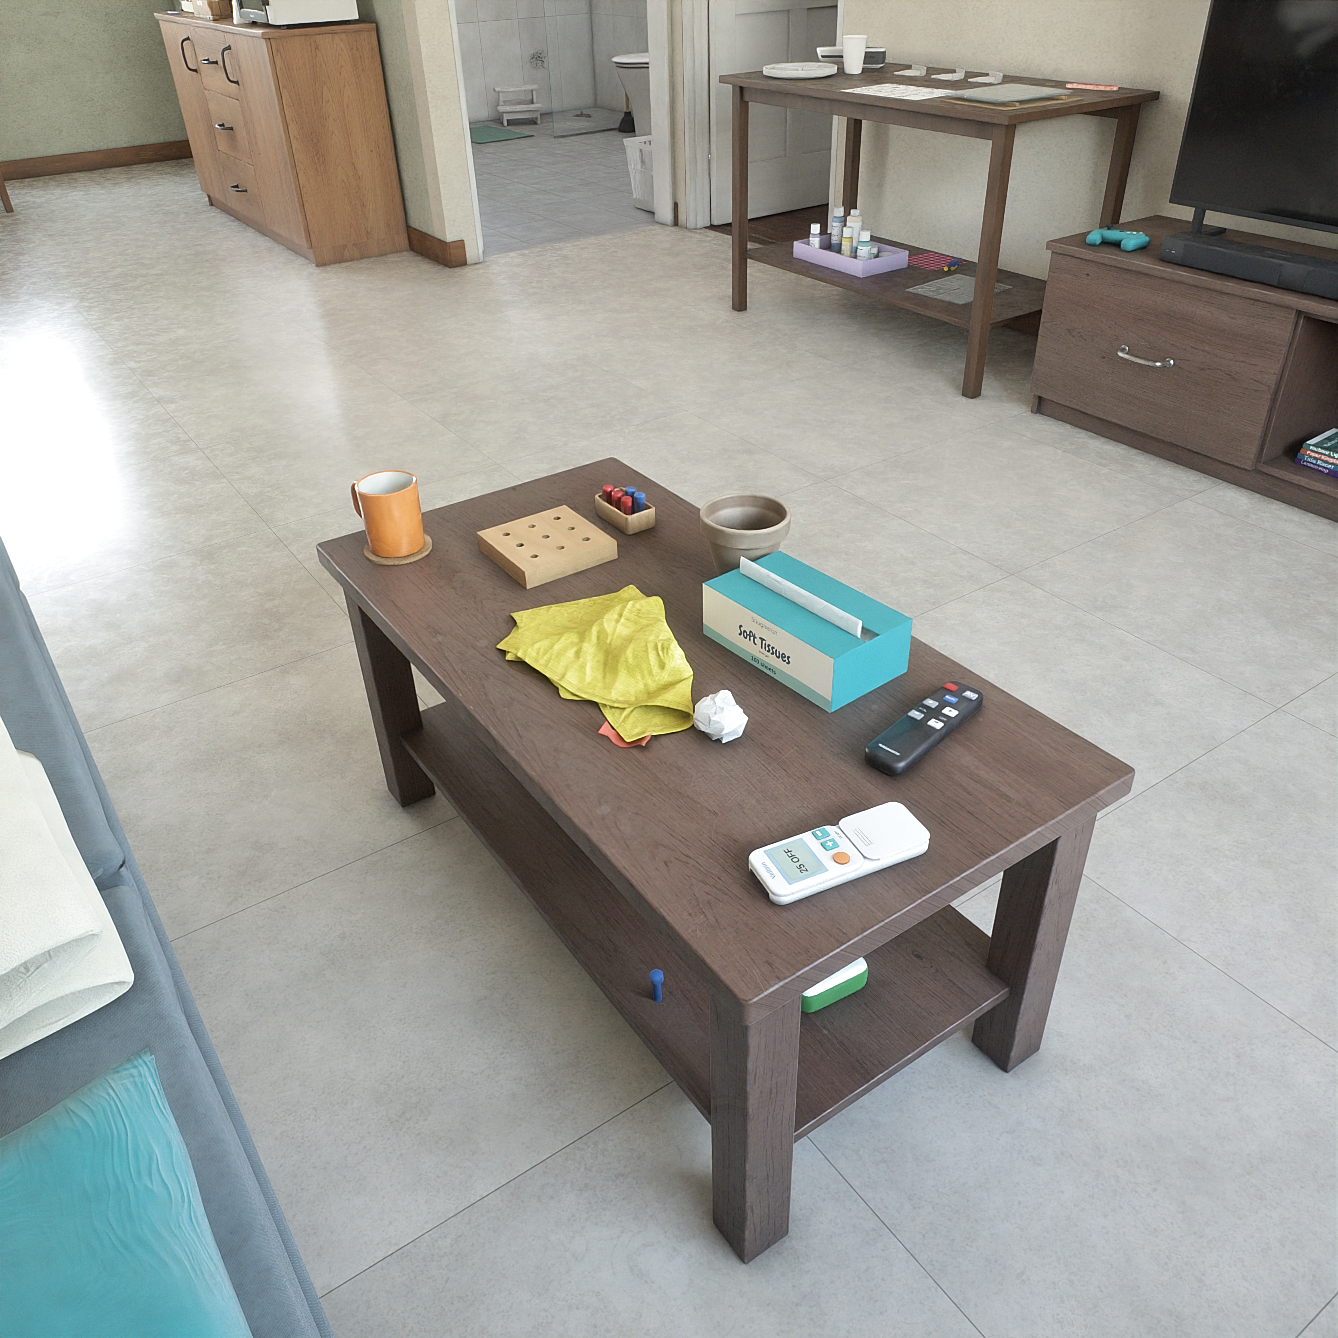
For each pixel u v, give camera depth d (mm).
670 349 3633
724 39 4627
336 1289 1162
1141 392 2773
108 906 1031
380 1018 1448
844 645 1198
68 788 1175
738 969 925
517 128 7520
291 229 4661
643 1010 1275
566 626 1361
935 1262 1169
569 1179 1256
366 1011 1458
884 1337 1109
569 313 3992
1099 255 2726
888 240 3932
